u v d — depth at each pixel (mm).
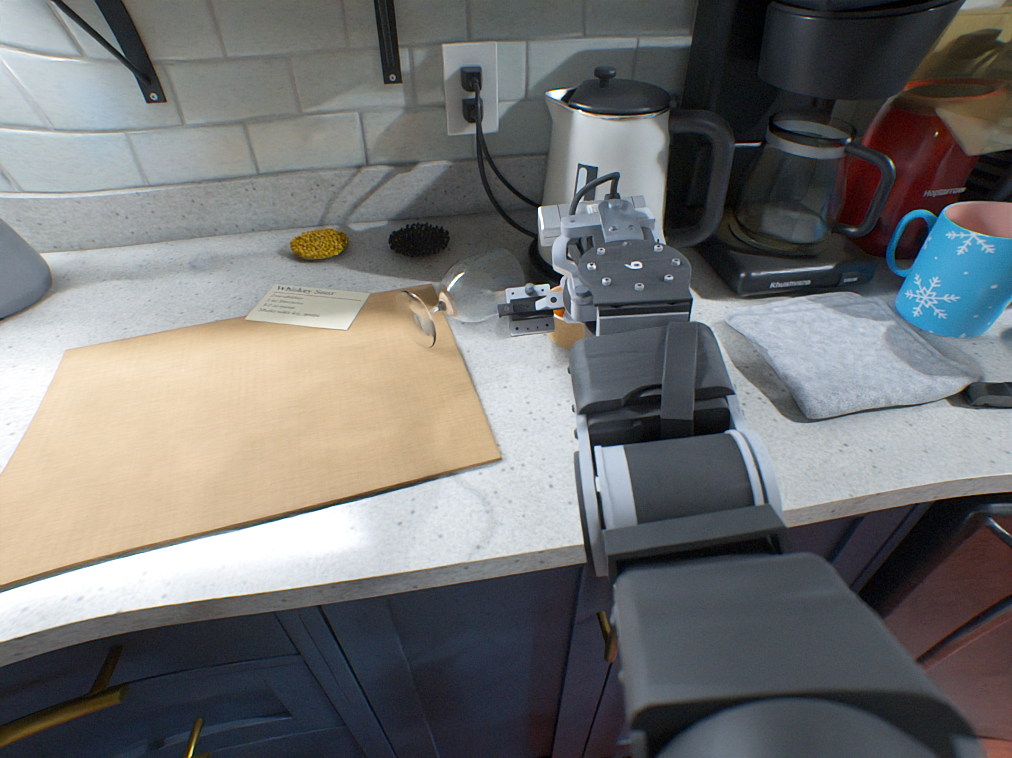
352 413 543
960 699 956
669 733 121
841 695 114
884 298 692
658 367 284
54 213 761
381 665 585
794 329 620
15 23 650
